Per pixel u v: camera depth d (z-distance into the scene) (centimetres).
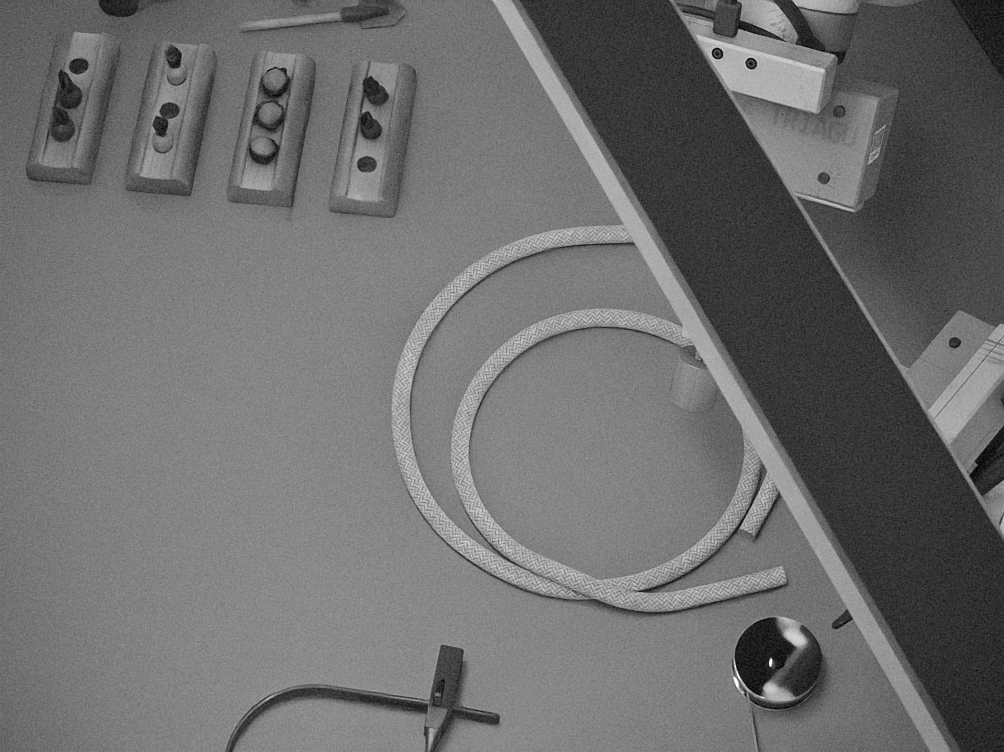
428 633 166.7
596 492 171.0
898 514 65.3
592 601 167.7
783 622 164.6
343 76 185.2
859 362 67.2
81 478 171.5
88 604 167.6
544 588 167.0
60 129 180.0
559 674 165.5
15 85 185.0
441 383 174.5
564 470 171.7
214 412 173.6
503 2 73.0
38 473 171.7
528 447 172.4
